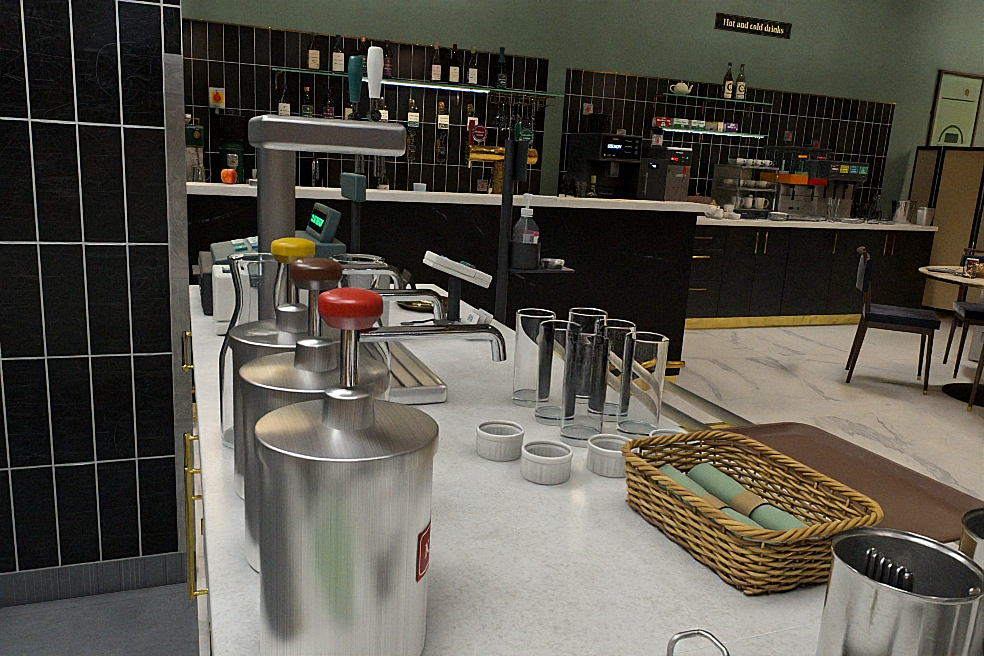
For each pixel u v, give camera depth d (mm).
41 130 1943
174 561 2306
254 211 3522
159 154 2051
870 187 7568
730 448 979
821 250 6656
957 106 7734
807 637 687
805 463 1275
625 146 5847
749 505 855
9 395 2049
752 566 735
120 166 2024
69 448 2131
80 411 2121
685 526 815
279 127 1141
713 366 5254
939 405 4657
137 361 2145
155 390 2180
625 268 4297
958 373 5467
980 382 5256
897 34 7282
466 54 5846
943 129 7734
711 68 6642
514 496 936
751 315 6537
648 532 865
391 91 5706
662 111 6556
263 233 1258
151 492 2238
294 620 569
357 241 1935
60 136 1960
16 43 1884
